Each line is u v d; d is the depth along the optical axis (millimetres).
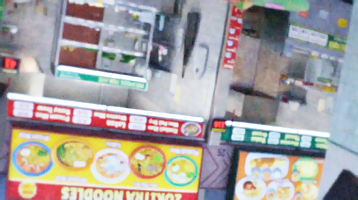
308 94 8465
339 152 3267
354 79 3184
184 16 6980
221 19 5863
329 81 6747
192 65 6540
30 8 8124
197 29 6503
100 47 5652
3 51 5653
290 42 6302
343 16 6594
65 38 8588
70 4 8501
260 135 6321
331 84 7068
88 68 5745
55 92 8603
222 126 5822
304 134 6608
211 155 5963
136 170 5406
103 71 5756
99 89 8929
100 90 8941
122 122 5512
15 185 4842
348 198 73
